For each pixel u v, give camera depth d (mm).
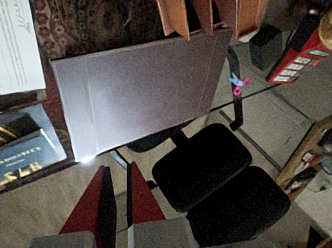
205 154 1318
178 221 67
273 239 3005
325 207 2247
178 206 1240
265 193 1187
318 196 2272
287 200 1166
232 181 1250
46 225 2264
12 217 1952
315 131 1456
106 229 80
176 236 63
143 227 66
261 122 1836
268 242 50
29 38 468
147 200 81
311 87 1669
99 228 78
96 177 94
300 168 1867
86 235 64
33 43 477
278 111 1671
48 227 2302
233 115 2079
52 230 2369
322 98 1596
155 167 1355
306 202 2414
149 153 2373
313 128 1460
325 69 1848
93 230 71
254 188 1204
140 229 65
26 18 445
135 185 89
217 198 1223
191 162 1314
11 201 1832
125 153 2175
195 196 1242
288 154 1719
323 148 1764
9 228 2020
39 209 2062
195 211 1220
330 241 2297
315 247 2223
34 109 564
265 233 3048
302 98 1581
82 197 84
